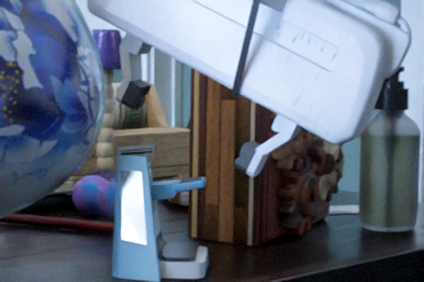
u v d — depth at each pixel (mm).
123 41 660
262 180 760
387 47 609
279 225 785
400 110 821
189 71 2952
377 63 600
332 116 611
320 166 824
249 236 767
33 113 602
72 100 629
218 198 778
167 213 906
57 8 639
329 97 611
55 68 617
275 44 618
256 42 622
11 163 603
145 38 647
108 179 1029
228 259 722
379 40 600
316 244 776
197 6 632
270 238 775
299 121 620
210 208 781
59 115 619
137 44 657
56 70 617
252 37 623
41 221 832
